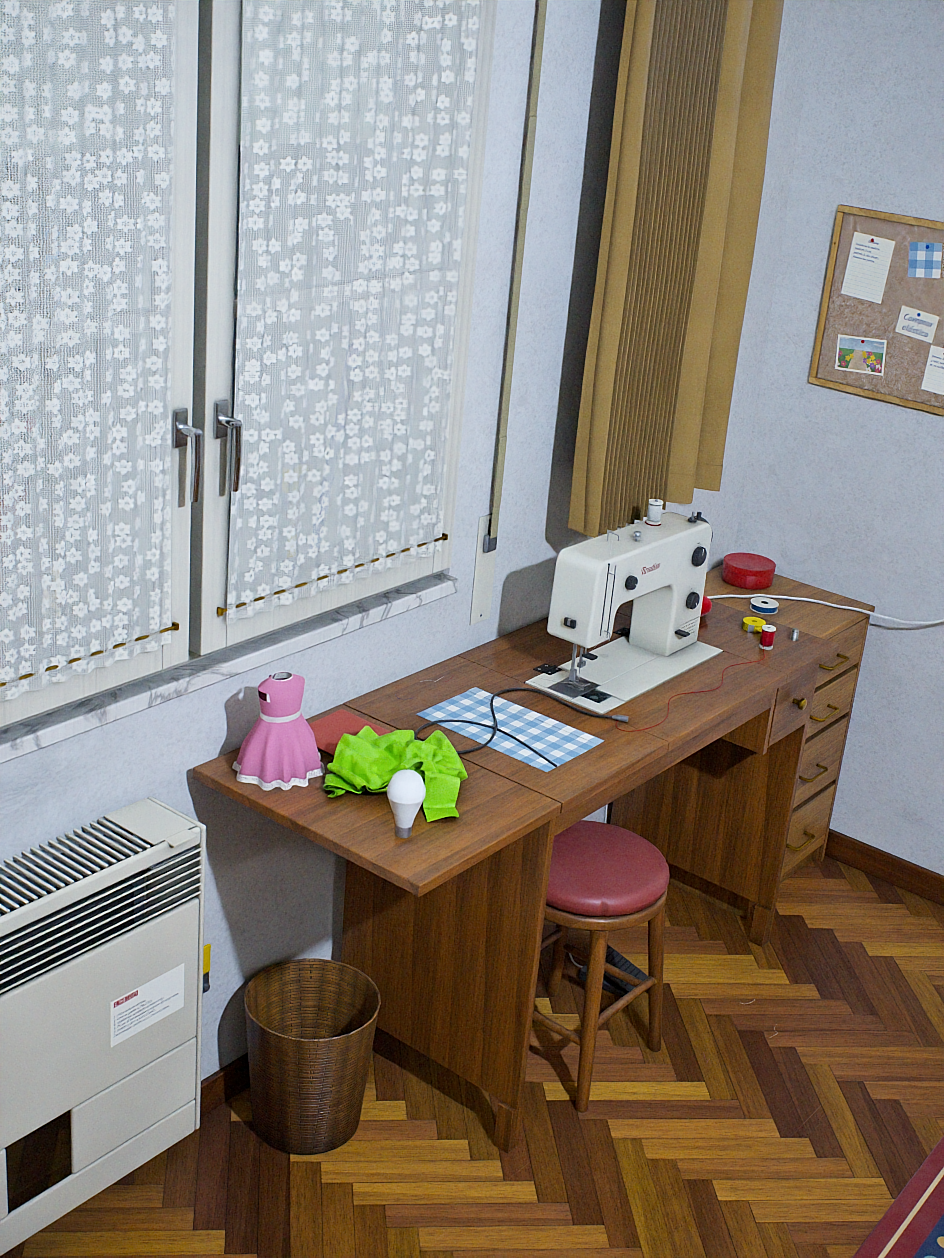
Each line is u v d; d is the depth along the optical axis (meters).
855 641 3.772
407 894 2.969
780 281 3.764
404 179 2.599
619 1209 2.859
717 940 3.681
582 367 3.244
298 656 2.821
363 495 2.775
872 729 3.913
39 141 2.047
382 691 2.985
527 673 3.115
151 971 2.529
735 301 3.341
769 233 3.679
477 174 2.760
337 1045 2.812
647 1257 2.758
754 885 3.645
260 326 2.444
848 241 3.620
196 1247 2.695
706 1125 3.087
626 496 3.212
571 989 3.458
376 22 2.443
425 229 2.695
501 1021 2.897
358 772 2.641
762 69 3.154
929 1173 3.005
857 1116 3.148
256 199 2.370
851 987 3.552
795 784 3.513
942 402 3.576
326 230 2.501
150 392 2.324
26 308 2.102
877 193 3.562
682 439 3.363
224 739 2.734
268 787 2.608
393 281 2.661
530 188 2.900
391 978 3.058
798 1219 2.873
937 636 3.742
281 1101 2.866
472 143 2.725
